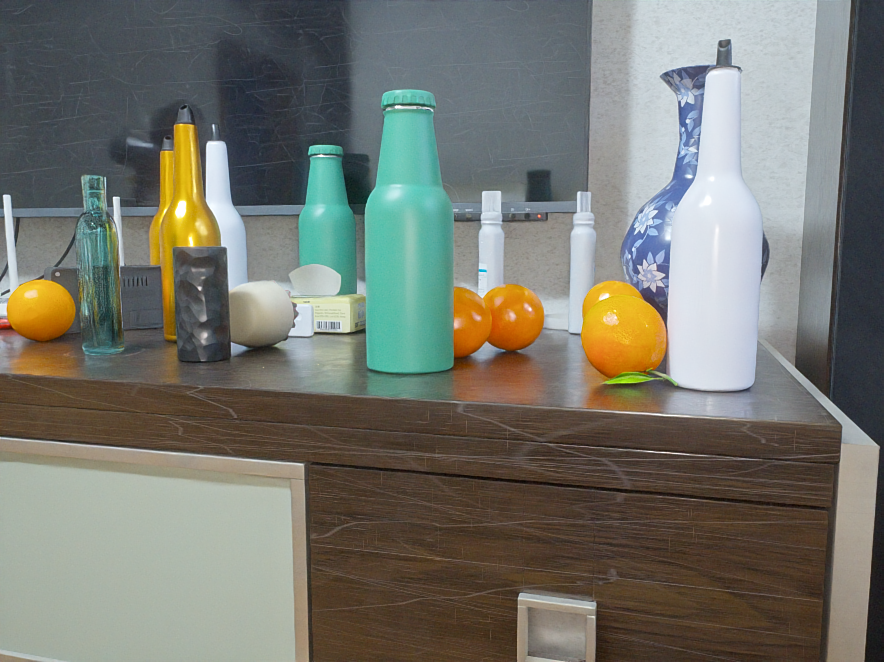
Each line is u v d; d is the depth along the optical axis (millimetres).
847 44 838
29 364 772
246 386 656
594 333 659
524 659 600
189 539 693
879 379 849
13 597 760
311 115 1198
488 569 609
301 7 1181
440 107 1140
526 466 590
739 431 543
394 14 1142
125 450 693
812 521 537
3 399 725
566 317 1142
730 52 625
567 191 1103
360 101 1173
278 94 1209
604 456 572
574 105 1086
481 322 789
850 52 836
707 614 565
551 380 684
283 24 1192
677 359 648
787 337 1139
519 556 600
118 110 1294
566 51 1080
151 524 702
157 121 1276
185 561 697
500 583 608
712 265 618
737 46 1109
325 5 1170
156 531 702
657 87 1146
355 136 1182
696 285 626
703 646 569
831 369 879
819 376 918
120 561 717
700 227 620
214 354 786
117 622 727
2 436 736
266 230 1355
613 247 1192
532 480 590
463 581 616
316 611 658
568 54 1079
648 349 645
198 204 929
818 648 546
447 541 616
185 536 693
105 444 707
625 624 583
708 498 560
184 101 1257
